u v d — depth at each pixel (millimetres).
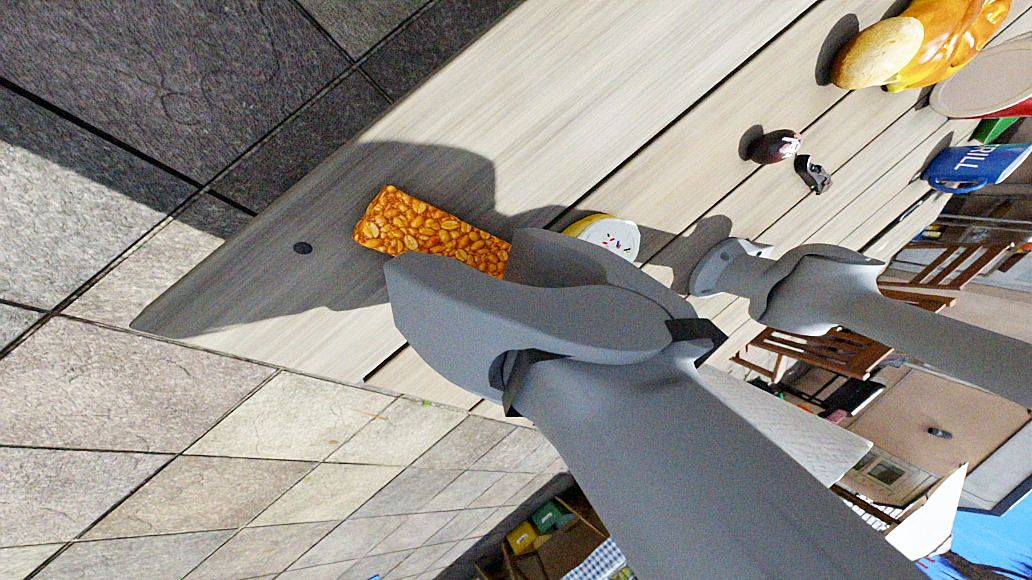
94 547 1017
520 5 157
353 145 156
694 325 112
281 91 643
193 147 628
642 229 299
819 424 275
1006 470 4743
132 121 573
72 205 596
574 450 103
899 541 3626
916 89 406
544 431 121
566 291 121
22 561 930
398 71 714
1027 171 2733
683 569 75
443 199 192
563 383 104
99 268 661
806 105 313
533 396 120
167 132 601
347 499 1521
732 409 100
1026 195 2877
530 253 177
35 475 822
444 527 2252
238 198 704
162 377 835
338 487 1438
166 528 1111
